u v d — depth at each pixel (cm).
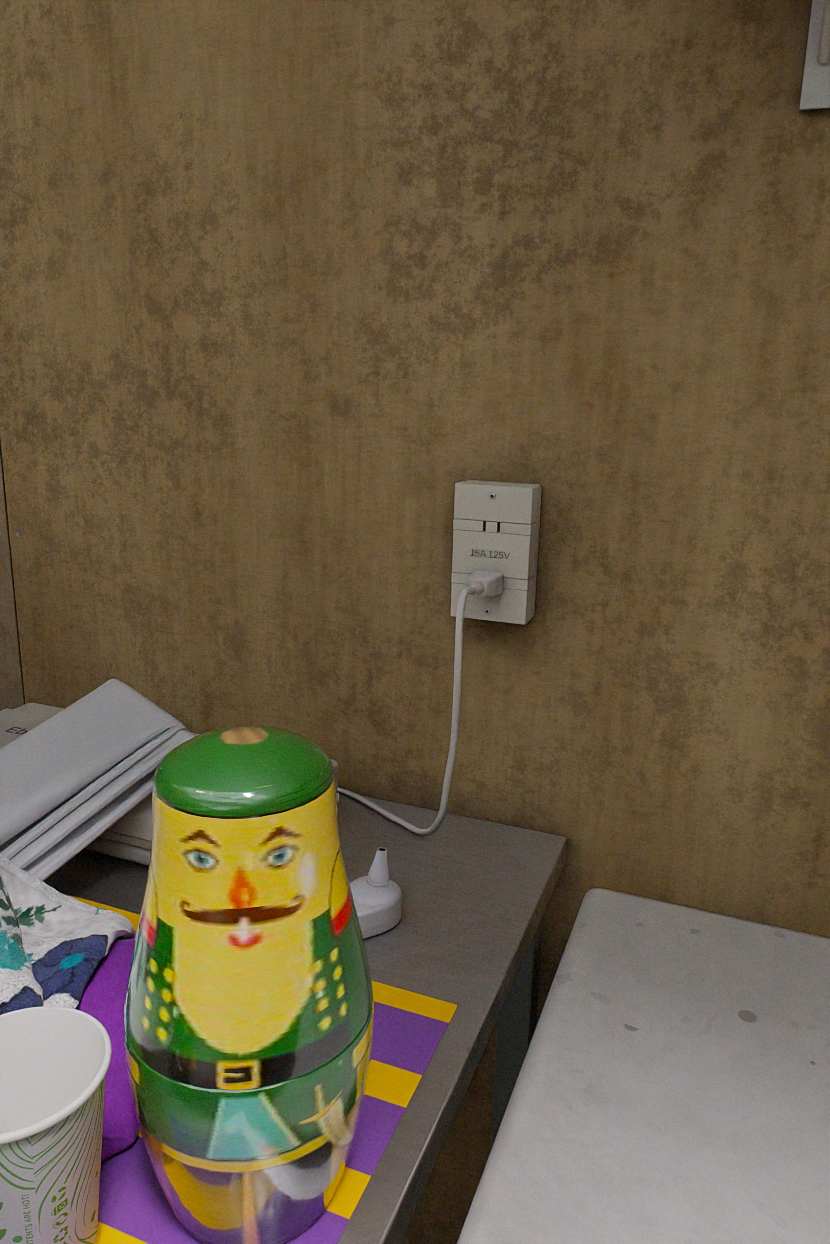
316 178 77.9
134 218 85.6
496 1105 86.4
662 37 65.7
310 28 75.2
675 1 64.9
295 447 84.7
